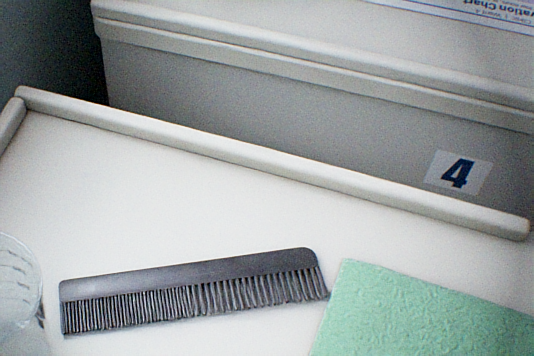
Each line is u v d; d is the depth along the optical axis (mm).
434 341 450
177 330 476
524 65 581
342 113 639
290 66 604
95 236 518
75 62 858
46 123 576
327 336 459
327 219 513
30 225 526
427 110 591
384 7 624
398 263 492
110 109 559
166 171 544
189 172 542
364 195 515
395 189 505
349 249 500
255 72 635
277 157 525
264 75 634
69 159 555
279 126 682
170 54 653
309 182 527
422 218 509
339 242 503
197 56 632
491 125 578
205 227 516
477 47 594
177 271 493
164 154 552
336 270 492
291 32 614
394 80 580
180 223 519
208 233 513
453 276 484
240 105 677
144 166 548
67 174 548
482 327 453
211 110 697
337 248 501
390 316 461
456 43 597
